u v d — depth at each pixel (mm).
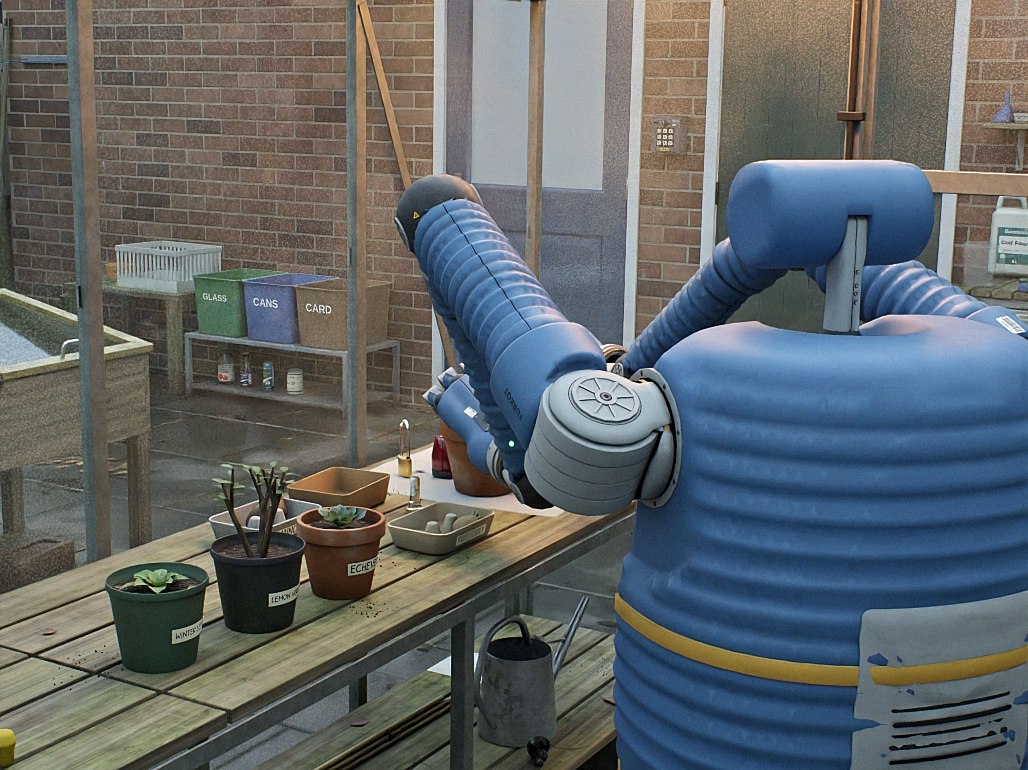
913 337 1535
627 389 1539
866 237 1604
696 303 2205
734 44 5942
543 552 2191
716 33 5956
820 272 1984
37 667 1712
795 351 1475
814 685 1460
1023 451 1486
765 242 1579
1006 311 1811
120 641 1706
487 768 2474
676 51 6067
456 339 1956
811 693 1462
